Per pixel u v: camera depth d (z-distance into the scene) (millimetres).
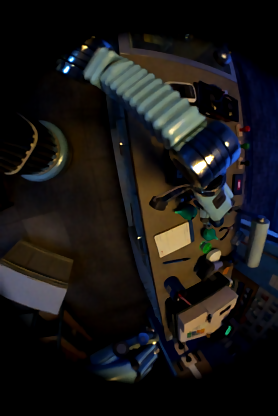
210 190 203
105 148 1128
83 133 1022
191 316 487
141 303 1798
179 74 349
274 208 2789
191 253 567
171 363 1076
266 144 2063
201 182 141
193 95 330
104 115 1045
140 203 420
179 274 575
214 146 125
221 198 250
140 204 421
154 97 137
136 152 371
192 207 437
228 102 402
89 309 1483
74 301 1374
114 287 1540
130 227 1278
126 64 138
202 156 130
